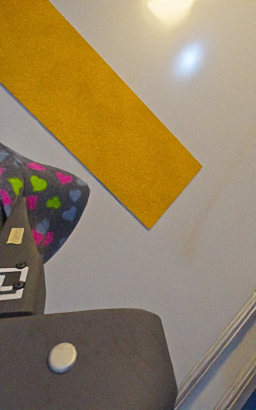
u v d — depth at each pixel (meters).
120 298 0.511
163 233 0.555
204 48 0.649
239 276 0.599
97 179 0.527
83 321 0.059
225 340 0.546
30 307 0.069
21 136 0.493
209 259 0.581
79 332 0.056
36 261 0.086
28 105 0.501
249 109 0.669
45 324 0.057
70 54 0.539
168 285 0.544
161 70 0.604
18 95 0.497
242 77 0.675
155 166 0.566
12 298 0.071
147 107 0.578
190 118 0.611
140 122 0.568
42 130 0.506
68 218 0.173
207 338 0.556
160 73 0.602
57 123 0.513
